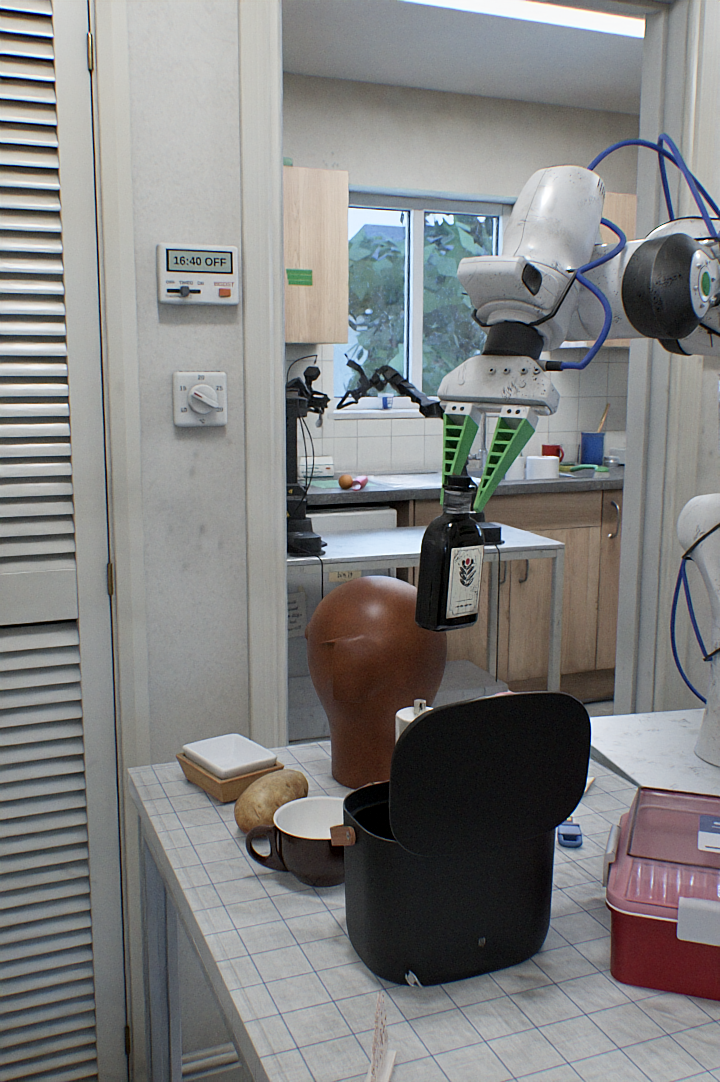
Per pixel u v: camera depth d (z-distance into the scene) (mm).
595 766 1472
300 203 3614
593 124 4378
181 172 1586
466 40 3453
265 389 1672
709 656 1522
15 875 1662
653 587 2082
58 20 1487
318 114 3907
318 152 3929
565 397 4518
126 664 1655
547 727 923
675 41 1926
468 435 972
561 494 3905
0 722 1608
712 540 1501
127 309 1568
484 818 920
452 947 939
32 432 1561
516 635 3921
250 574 1709
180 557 1677
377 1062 802
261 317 1651
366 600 1336
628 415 2121
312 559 2964
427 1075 830
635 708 2160
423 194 4226
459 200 4376
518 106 4229
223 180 1612
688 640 2125
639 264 990
